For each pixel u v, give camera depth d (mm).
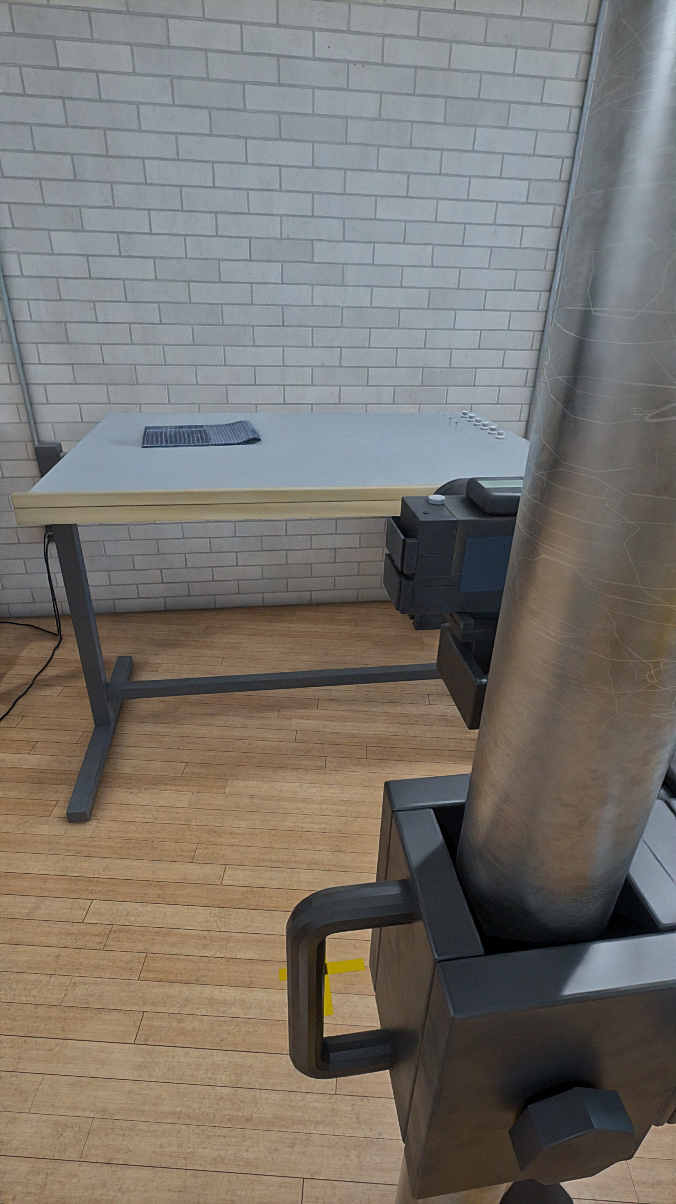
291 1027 253
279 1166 961
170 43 1723
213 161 1867
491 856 204
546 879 192
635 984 190
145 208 1900
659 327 119
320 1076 269
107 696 1787
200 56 1746
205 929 1311
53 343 2042
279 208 1950
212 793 1662
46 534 2303
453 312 2177
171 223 1928
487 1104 211
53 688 2071
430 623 2486
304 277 2055
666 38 104
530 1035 192
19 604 2474
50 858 1462
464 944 200
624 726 160
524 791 183
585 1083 215
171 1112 1020
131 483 1204
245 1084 1058
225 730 1898
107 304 2010
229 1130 1000
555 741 169
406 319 2165
